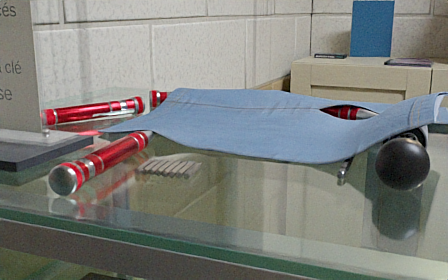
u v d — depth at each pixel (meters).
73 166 0.377
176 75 1.147
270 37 1.698
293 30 1.927
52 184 0.375
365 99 1.748
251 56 1.556
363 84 1.732
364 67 1.718
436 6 1.961
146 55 1.027
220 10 1.324
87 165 0.394
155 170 0.423
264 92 0.693
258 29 1.588
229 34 1.391
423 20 1.990
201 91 0.710
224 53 1.373
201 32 1.238
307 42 2.127
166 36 1.091
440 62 1.823
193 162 0.443
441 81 1.640
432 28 1.985
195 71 1.229
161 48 1.077
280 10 1.763
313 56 2.026
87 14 0.850
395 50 2.052
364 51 1.998
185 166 0.428
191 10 1.180
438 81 1.644
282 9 1.781
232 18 1.406
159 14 1.055
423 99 0.477
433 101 0.453
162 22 1.076
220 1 1.318
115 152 0.434
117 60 0.941
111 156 0.427
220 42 1.343
